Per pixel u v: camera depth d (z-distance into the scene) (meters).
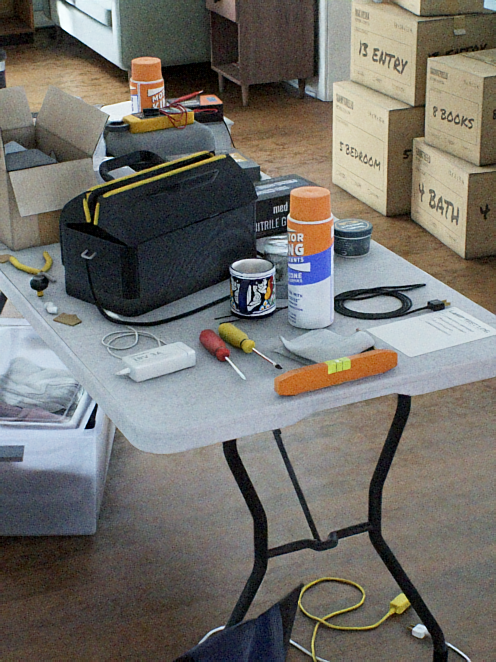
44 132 3.217
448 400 3.971
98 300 2.710
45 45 8.132
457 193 4.929
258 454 3.708
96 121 3.032
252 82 6.787
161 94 3.503
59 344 2.581
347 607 3.080
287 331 2.598
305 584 3.163
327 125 6.522
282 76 6.836
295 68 6.847
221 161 2.832
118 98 7.028
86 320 2.660
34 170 2.955
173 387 2.395
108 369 2.464
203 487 3.558
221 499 3.503
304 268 2.556
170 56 7.008
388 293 2.744
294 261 2.562
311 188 2.563
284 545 2.608
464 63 4.952
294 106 6.833
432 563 3.230
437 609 3.068
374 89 5.458
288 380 2.342
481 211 4.899
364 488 3.540
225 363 2.478
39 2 8.538
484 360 2.484
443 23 5.161
